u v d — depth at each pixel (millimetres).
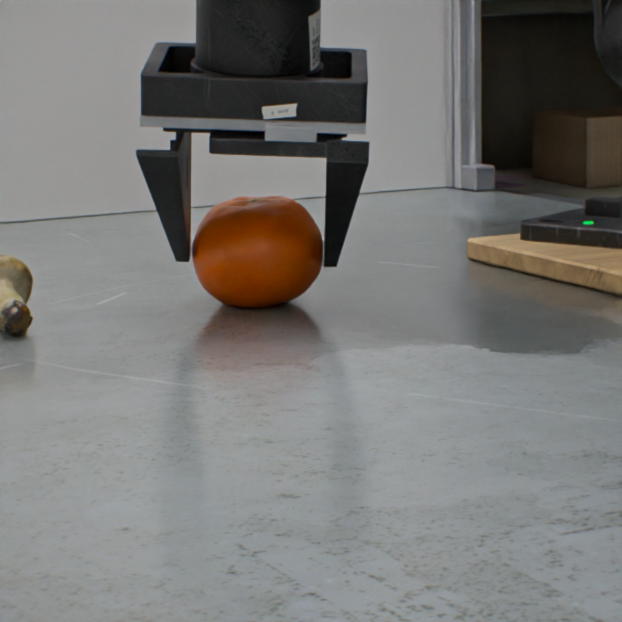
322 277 990
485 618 466
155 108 814
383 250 1081
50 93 1238
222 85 810
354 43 1336
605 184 2317
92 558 520
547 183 2374
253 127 816
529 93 2550
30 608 480
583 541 526
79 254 1090
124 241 1139
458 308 891
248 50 809
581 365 758
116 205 1271
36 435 661
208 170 1298
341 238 880
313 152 815
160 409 697
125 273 1017
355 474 601
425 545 526
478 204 1283
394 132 1362
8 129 1228
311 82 809
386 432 655
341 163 821
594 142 2301
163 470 611
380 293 937
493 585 490
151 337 836
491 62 2513
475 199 1311
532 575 498
